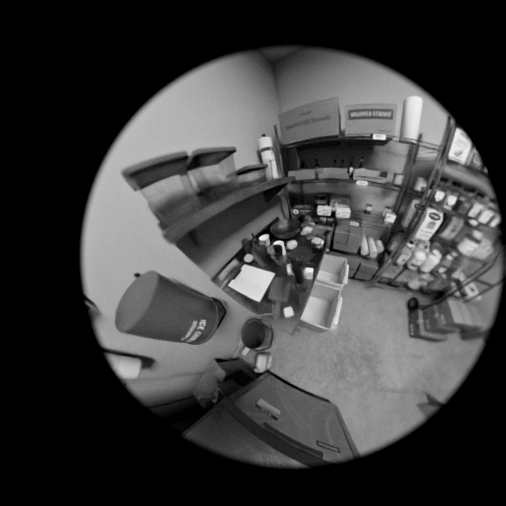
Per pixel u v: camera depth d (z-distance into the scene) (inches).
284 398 15.49
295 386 25.26
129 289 5.26
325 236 34.43
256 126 18.95
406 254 28.92
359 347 32.17
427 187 12.90
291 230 39.94
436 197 13.02
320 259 27.21
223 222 22.98
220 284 24.15
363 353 29.86
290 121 17.27
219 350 25.71
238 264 29.08
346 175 23.25
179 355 13.21
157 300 6.49
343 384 22.96
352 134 14.57
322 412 12.25
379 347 29.41
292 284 22.99
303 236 36.12
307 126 17.27
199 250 18.82
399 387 14.72
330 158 31.96
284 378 27.99
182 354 13.99
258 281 24.58
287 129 19.30
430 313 22.58
